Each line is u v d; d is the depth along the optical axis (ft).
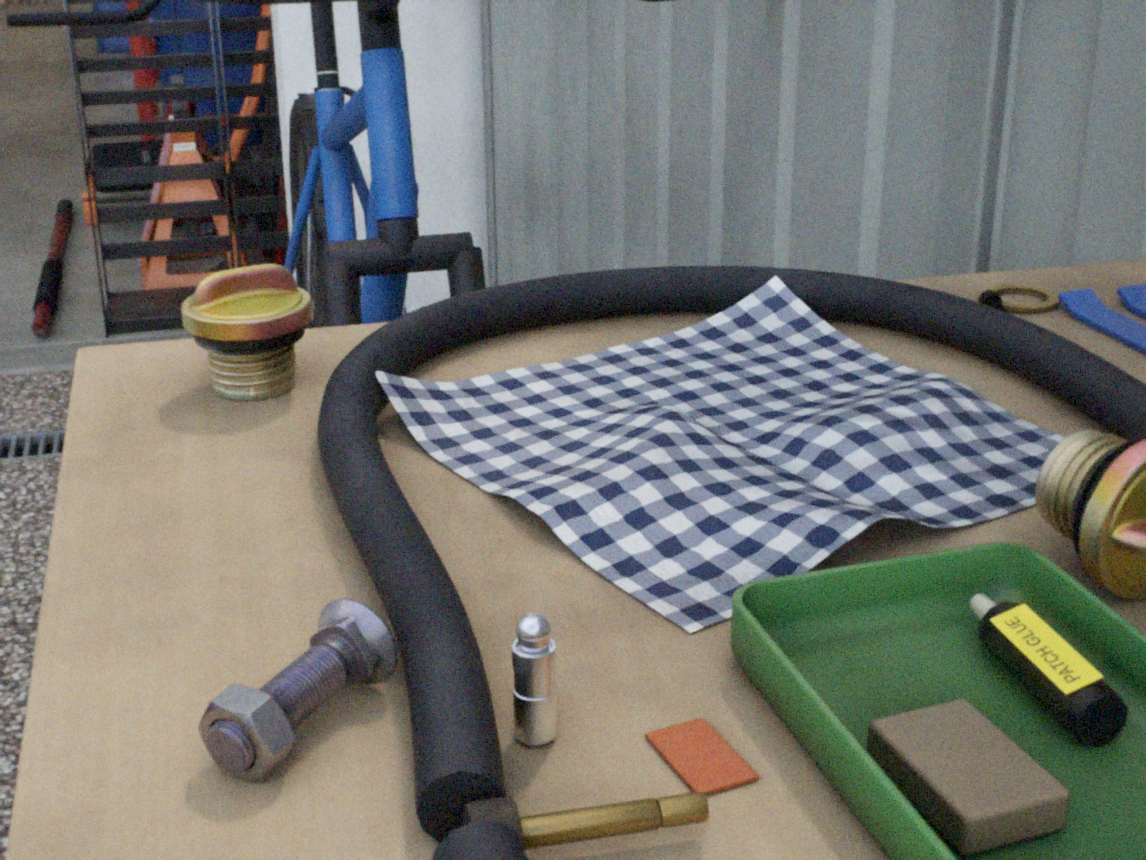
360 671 1.445
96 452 1.985
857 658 1.507
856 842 1.270
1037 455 1.949
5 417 9.451
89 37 10.268
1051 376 2.098
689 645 1.549
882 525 1.785
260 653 1.541
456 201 9.483
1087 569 1.596
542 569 1.695
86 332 10.823
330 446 1.850
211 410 2.109
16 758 6.249
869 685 1.463
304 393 2.163
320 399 2.142
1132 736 1.385
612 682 1.489
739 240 5.189
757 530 1.719
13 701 6.625
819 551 1.659
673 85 5.736
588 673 1.504
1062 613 1.532
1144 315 2.413
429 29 9.062
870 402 2.018
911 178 3.882
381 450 1.850
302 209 6.384
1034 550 1.572
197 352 2.313
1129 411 1.942
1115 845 1.248
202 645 1.556
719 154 5.270
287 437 2.025
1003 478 1.888
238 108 15.658
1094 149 3.020
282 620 1.599
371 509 1.676
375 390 2.036
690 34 5.483
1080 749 1.368
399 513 1.663
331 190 6.184
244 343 2.082
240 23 10.436
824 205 4.445
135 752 1.390
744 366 2.235
